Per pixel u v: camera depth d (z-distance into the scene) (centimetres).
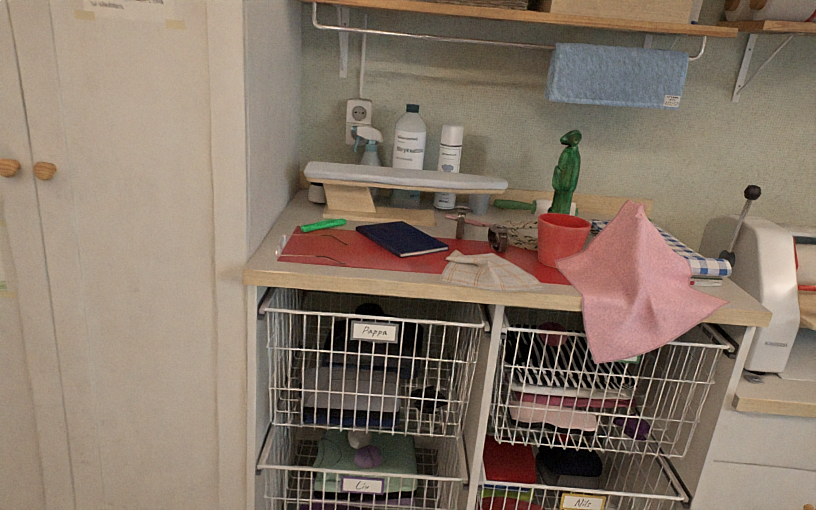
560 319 185.2
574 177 146.4
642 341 115.6
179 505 138.0
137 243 116.0
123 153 110.0
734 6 148.2
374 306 160.7
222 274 117.3
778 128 164.7
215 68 103.9
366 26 156.0
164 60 104.3
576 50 137.1
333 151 167.3
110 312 121.2
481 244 137.1
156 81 105.6
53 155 109.4
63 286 118.4
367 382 139.8
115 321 121.9
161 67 104.7
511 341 163.7
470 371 144.8
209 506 138.1
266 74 120.2
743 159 167.6
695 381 125.0
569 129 164.9
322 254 122.6
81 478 134.5
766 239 130.8
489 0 134.5
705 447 130.8
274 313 138.4
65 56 104.3
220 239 114.8
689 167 168.5
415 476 133.2
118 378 126.5
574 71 137.9
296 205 153.7
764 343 128.5
